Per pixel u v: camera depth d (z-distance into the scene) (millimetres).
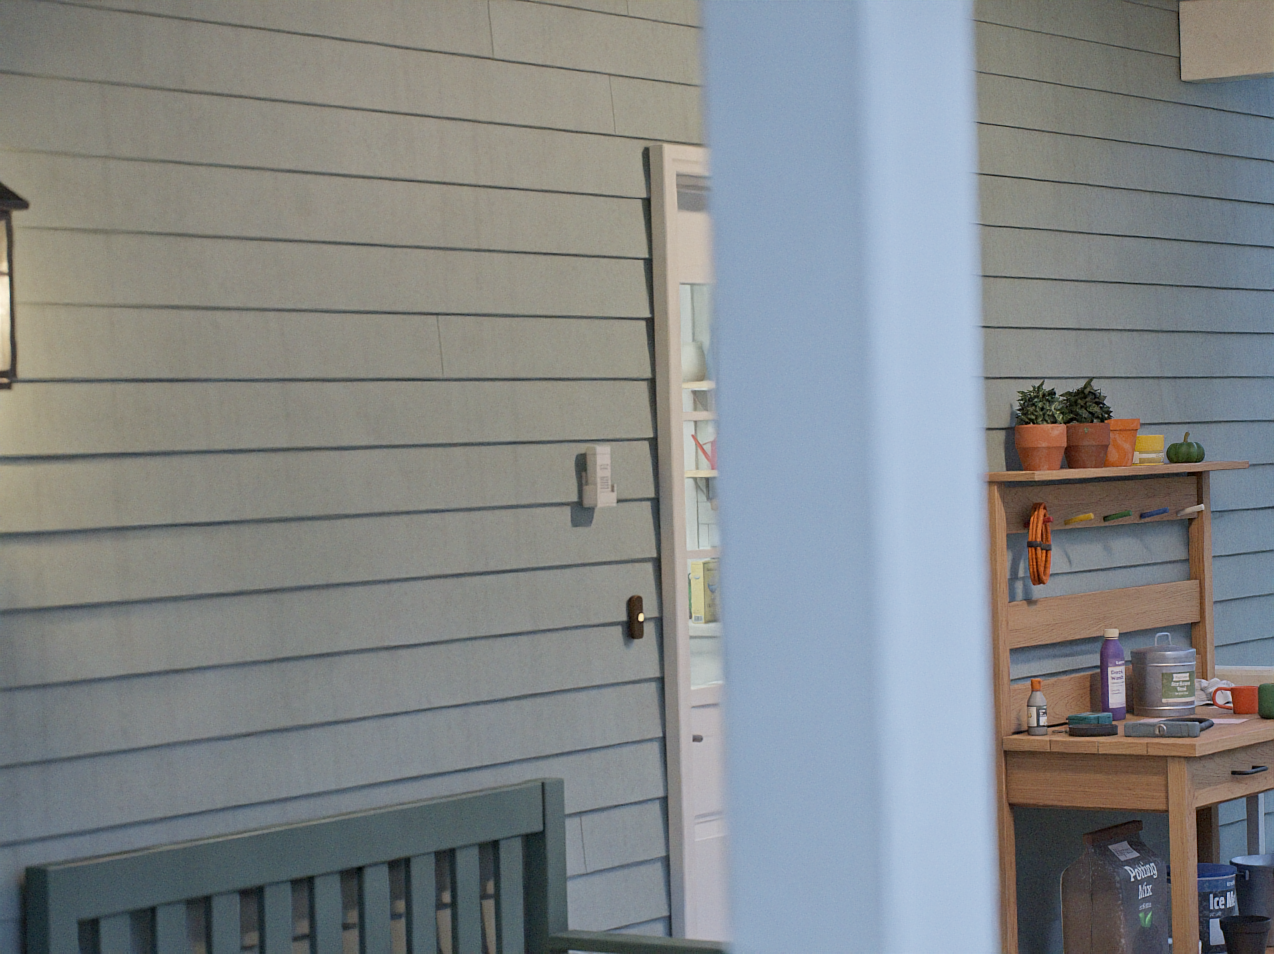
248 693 5290
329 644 5452
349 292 5514
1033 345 7546
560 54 6024
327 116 5484
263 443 5324
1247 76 8141
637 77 6231
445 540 5722
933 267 1915
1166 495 8014
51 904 4817
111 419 5040
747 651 1920
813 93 1884
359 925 5440
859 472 1873
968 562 1944
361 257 5550
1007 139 7462
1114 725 7248
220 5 5259
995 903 7290
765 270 1906
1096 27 7833
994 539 7268
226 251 5269
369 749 5540
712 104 1924
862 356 1870
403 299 5631
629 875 6172
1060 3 7689
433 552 5691
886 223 1871
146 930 5085
